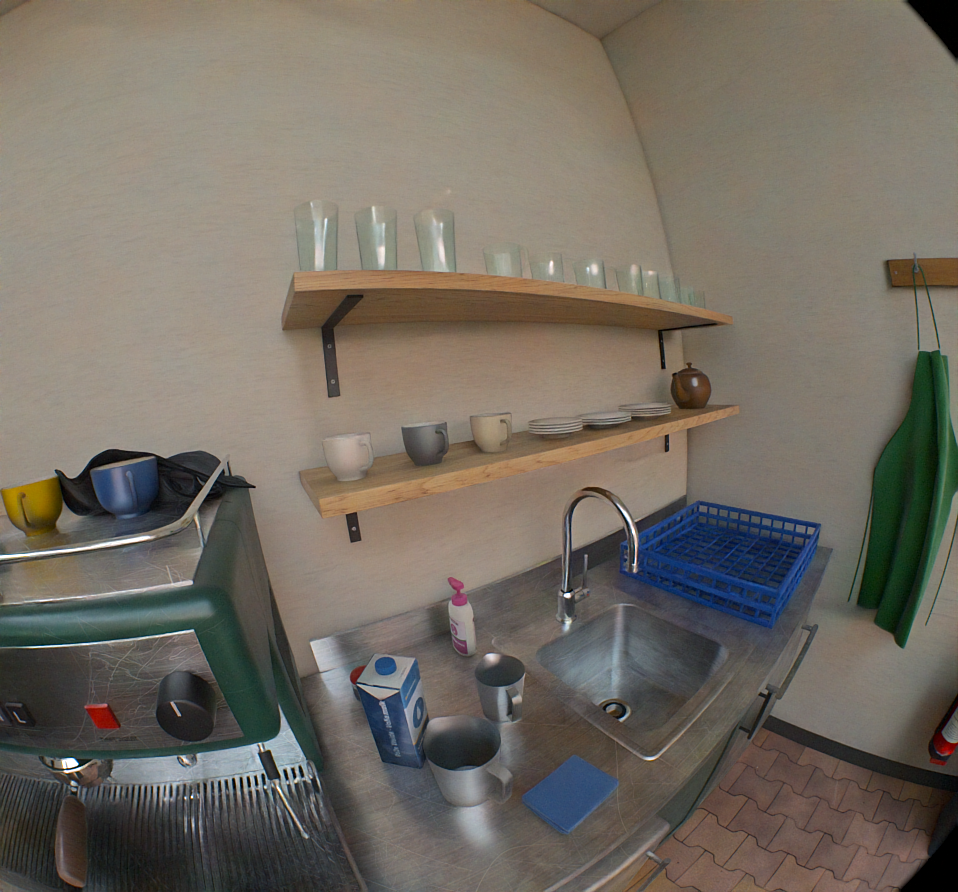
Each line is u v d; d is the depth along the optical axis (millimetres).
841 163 526
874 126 341
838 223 630
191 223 570
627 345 1135
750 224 917
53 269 436
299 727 386
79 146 396
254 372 666
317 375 723
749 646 587
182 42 435
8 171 300
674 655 745
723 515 1232
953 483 402
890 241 484
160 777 286
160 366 580
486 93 836
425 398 832
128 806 221
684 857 566
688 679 700
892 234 468
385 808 399
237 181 598
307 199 672
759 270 944
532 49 903
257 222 632
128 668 167
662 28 800
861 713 574
